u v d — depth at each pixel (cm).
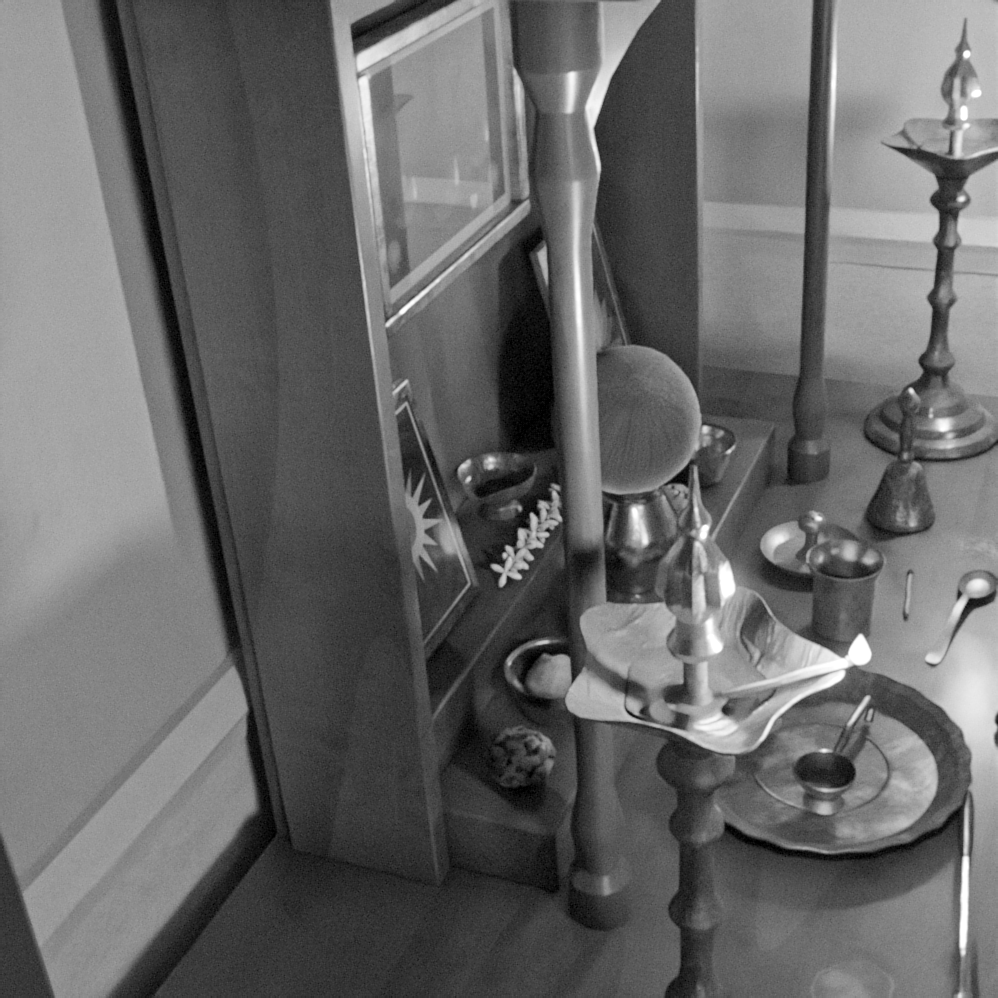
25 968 19.1
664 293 135.6
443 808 94.8
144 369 85.8
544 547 111.8
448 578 102.9
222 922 94.4
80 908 85.2
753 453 132.5
